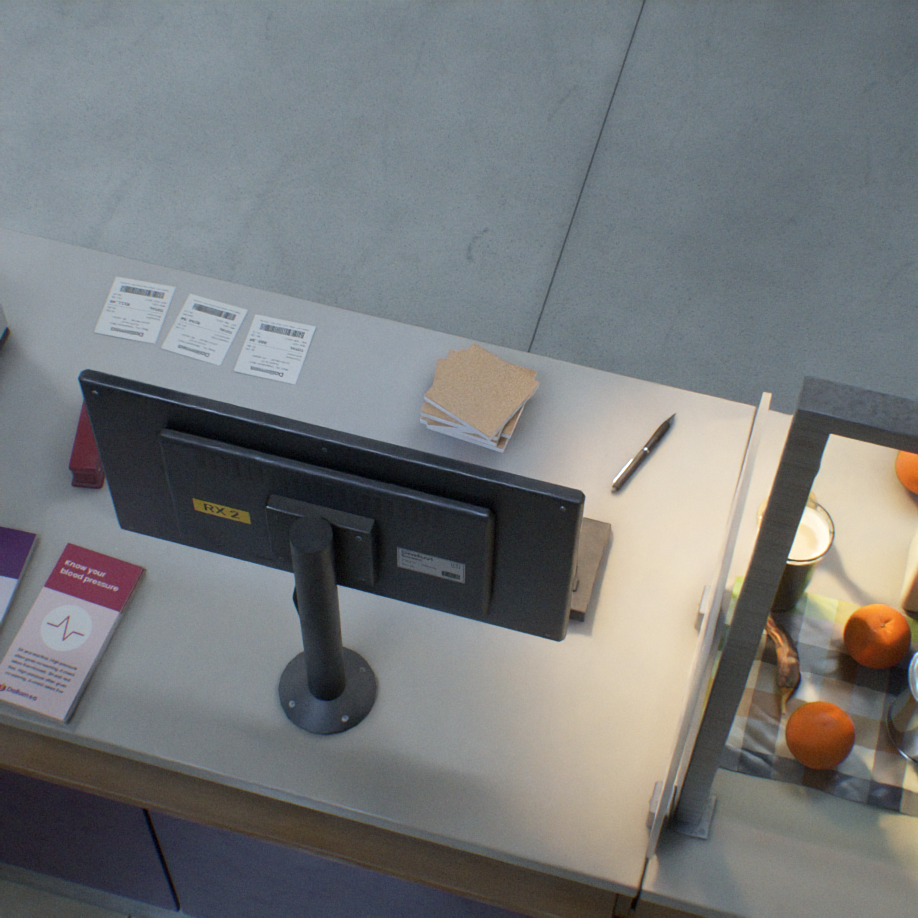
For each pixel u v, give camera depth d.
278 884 2.538
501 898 2.171
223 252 3.624
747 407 2.346
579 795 2.068
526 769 2.083
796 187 3.733
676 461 2.302
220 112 3.816
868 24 3.976
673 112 3.835
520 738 2.103
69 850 2.675
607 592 2.203
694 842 2.041
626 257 3.633
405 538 1.858
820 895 2.011
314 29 3.944
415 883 2.197
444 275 3.603
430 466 1.770
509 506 1.786
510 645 2.164
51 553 2.220
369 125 3.804
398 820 2.050
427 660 2.153
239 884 2.586
